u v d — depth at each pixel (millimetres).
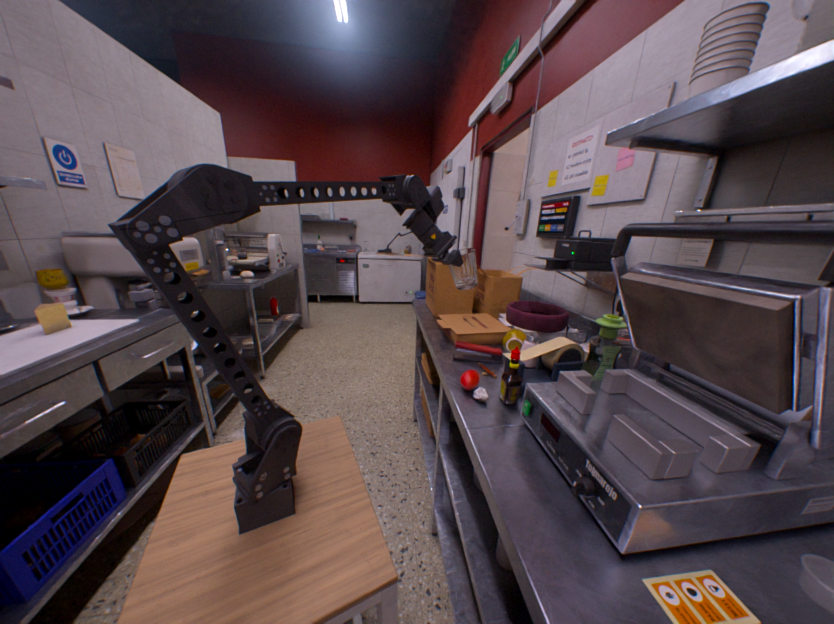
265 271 2810
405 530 1270
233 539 467
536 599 332
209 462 614
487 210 2669
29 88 1313
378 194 555
